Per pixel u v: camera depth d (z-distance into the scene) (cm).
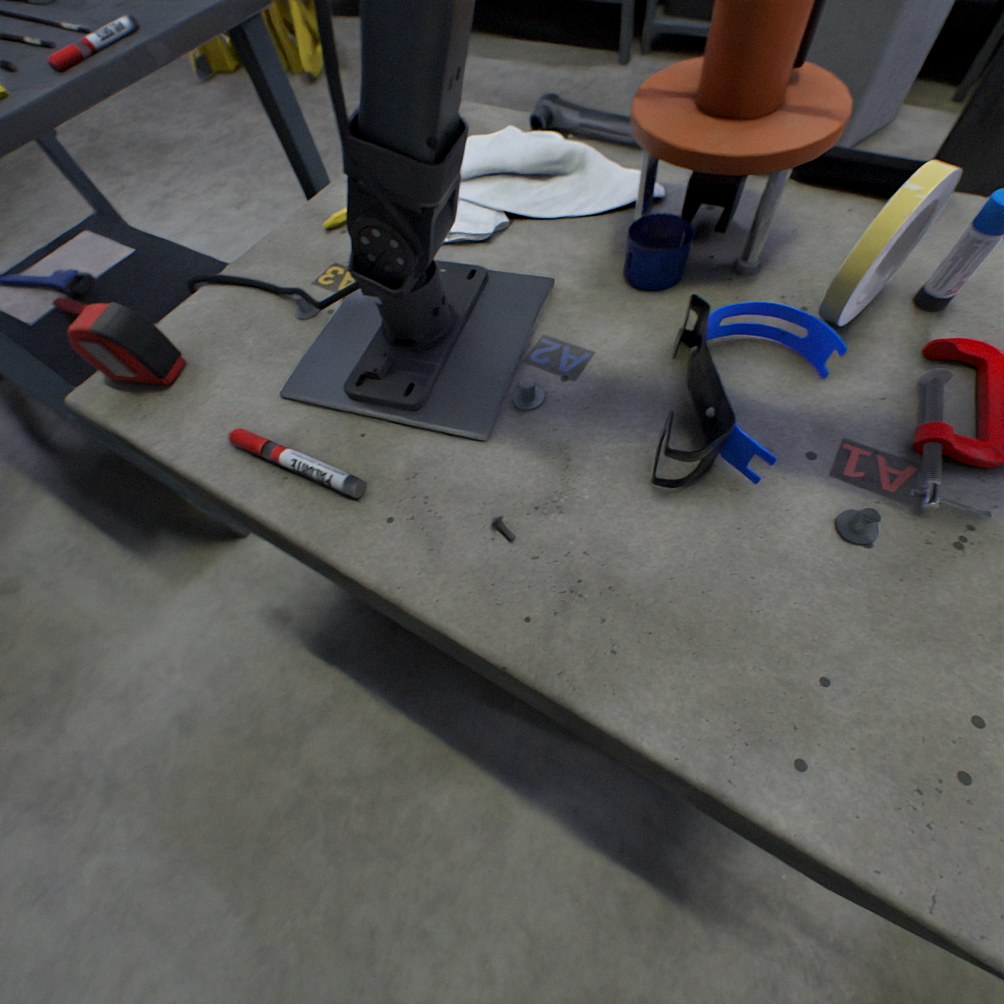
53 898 87.3
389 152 28.7
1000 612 30.9
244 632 108.0
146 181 208.6
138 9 71.6
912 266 46.3
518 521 37.0
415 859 85.3
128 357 44.1
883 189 50.8
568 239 52.8
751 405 40.2
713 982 74.5
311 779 92.8
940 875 25.1
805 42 39.4
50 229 196.9
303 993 78.1
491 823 86.9
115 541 122.5
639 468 38.3
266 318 51.0
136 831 91.2
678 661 31.2
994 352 39.4
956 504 33.5
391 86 26.2
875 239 34.6
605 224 53.5
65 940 84.2
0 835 92.9
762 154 37.5
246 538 119.5
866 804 26.8
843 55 153.5
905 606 31.6
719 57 37.7
